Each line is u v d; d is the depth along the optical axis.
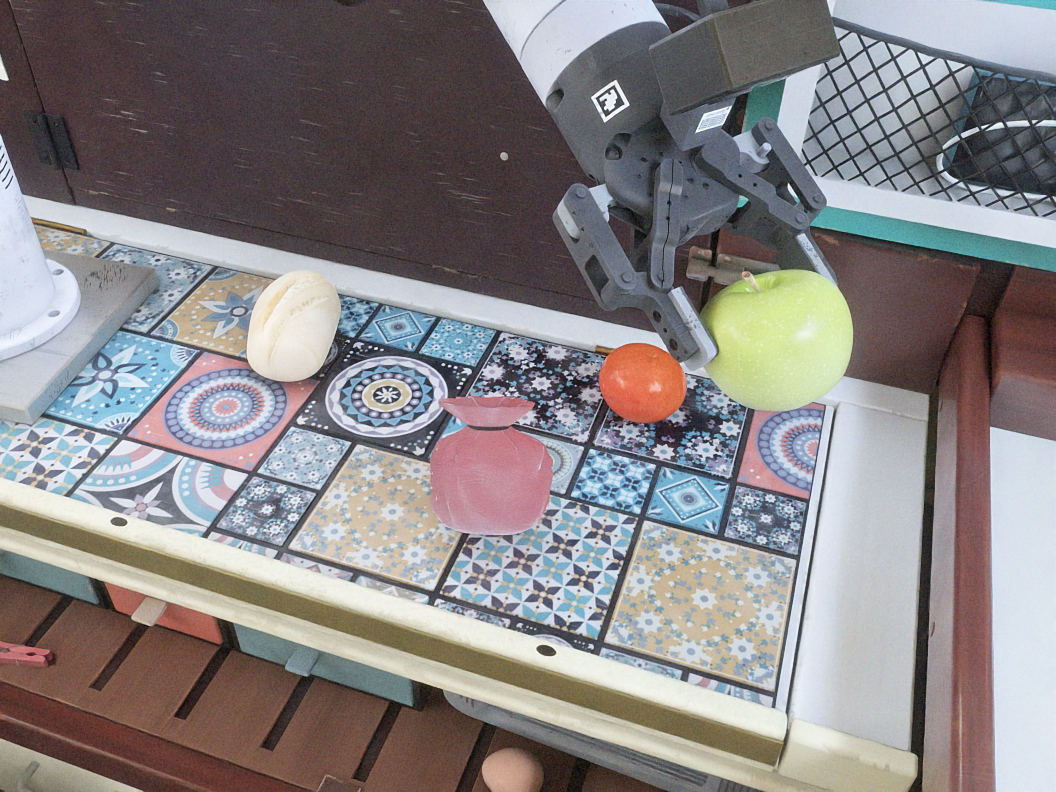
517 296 0.788
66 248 0.836
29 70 0.800
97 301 0.755
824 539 0.618
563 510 0.631
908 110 0.602
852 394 0.721
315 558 0.599
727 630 0.566
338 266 0.826
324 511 0.625
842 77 0.602
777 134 0.530
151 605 0.861
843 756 0.496
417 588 0.584
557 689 0.538
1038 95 0.530
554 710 0.577
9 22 0.775
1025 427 0.638
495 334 0.765
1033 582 0.553
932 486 0.791
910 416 0.706
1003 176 0.591
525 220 0.736
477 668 0.550
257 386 0.712
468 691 0.588
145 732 0.831
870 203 0.602
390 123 0.720
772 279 0.491
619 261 0.471
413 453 0.666
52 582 0.912
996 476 0.614
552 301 0.780
